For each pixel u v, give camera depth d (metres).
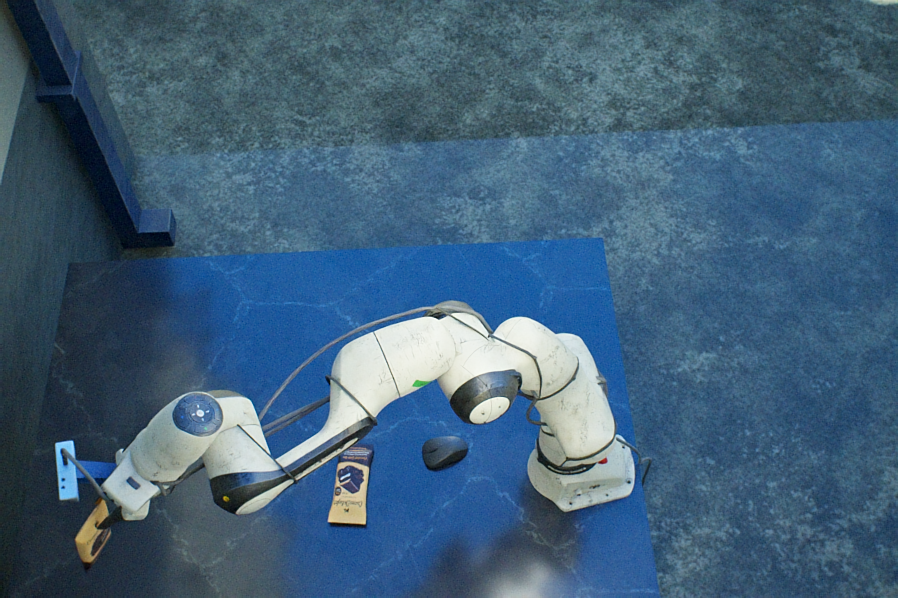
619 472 2.140
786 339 3.366
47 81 2.888
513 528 2.145
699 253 3.558
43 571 2.113
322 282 2.488
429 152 3.827
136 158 3.836
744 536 3.009
